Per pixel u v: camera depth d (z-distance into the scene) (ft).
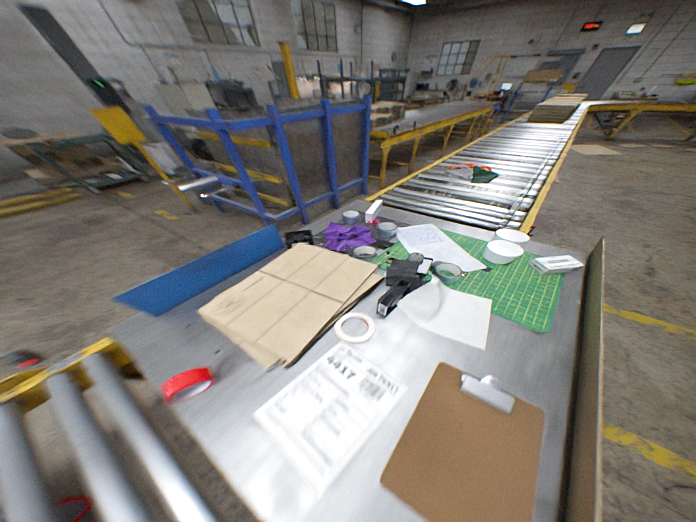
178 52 15.777
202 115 6.535
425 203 3.981
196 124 5.310
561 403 1.524
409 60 33.395
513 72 28.744
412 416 1.481
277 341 1.725
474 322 2.040
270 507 1.188
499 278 2.462
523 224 3.367
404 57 32.857
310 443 1.388
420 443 1.371
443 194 4.318
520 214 3.624
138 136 7.013
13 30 11.184
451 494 1.200
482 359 1.775
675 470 2.997
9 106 12.227
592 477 1.066
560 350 1.815
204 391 1.646
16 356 1.570
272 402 1.572
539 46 26.134
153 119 6.262
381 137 8.636
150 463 1.337
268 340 1.734
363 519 1.147
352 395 1.592
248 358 1.834
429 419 1.466
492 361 1.760
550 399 1.545
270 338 1.747
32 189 11.577
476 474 1.258
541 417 1.458
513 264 2.636
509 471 1.264
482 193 4.321
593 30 23.512
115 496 1.239
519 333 1.943
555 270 2.415
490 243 2.647
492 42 27.795
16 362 1.565
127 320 2.167
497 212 3.647
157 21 14.339
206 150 13.280
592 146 15.942
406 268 2.282
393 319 2.092
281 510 1.178
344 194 9.387
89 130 14.766
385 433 1.422
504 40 27.172
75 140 10.519
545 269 2.421
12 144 10.480
